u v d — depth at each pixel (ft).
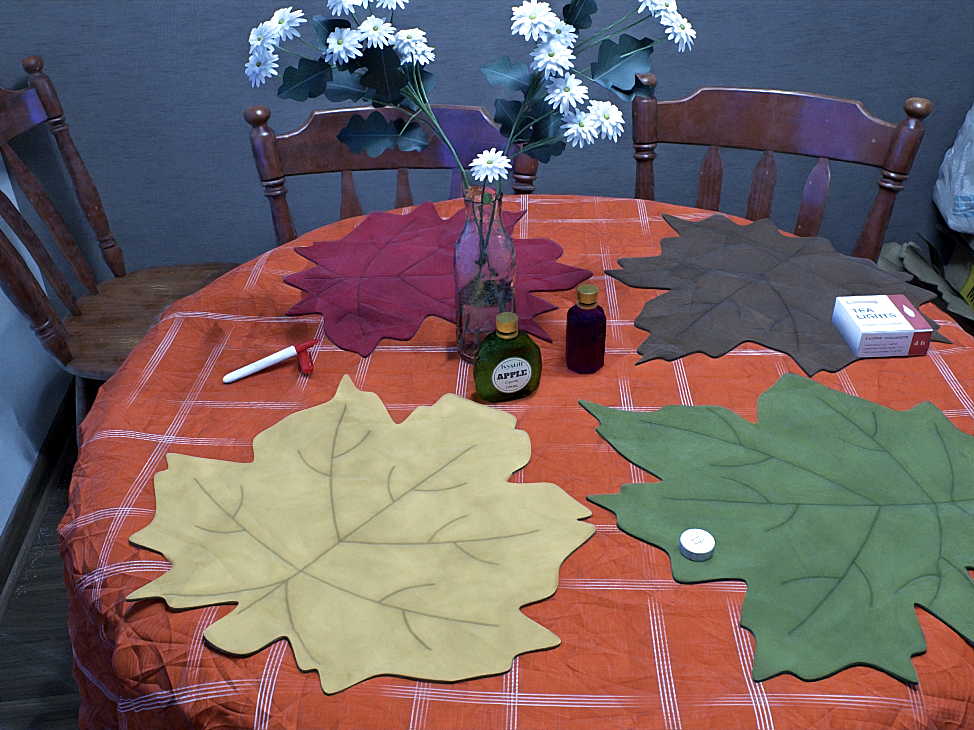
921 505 2.830
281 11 2.930
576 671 2.348
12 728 5.015
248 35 6.226
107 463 3.047
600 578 2.619
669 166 7.181
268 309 3.958
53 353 5.475
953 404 3.288
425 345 3.695
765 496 2.883
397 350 3.668
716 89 5.374
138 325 5.985
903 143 4.874
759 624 2.454
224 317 3.889
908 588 2.538
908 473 2.963
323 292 4.059
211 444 3.172
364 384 3.467
